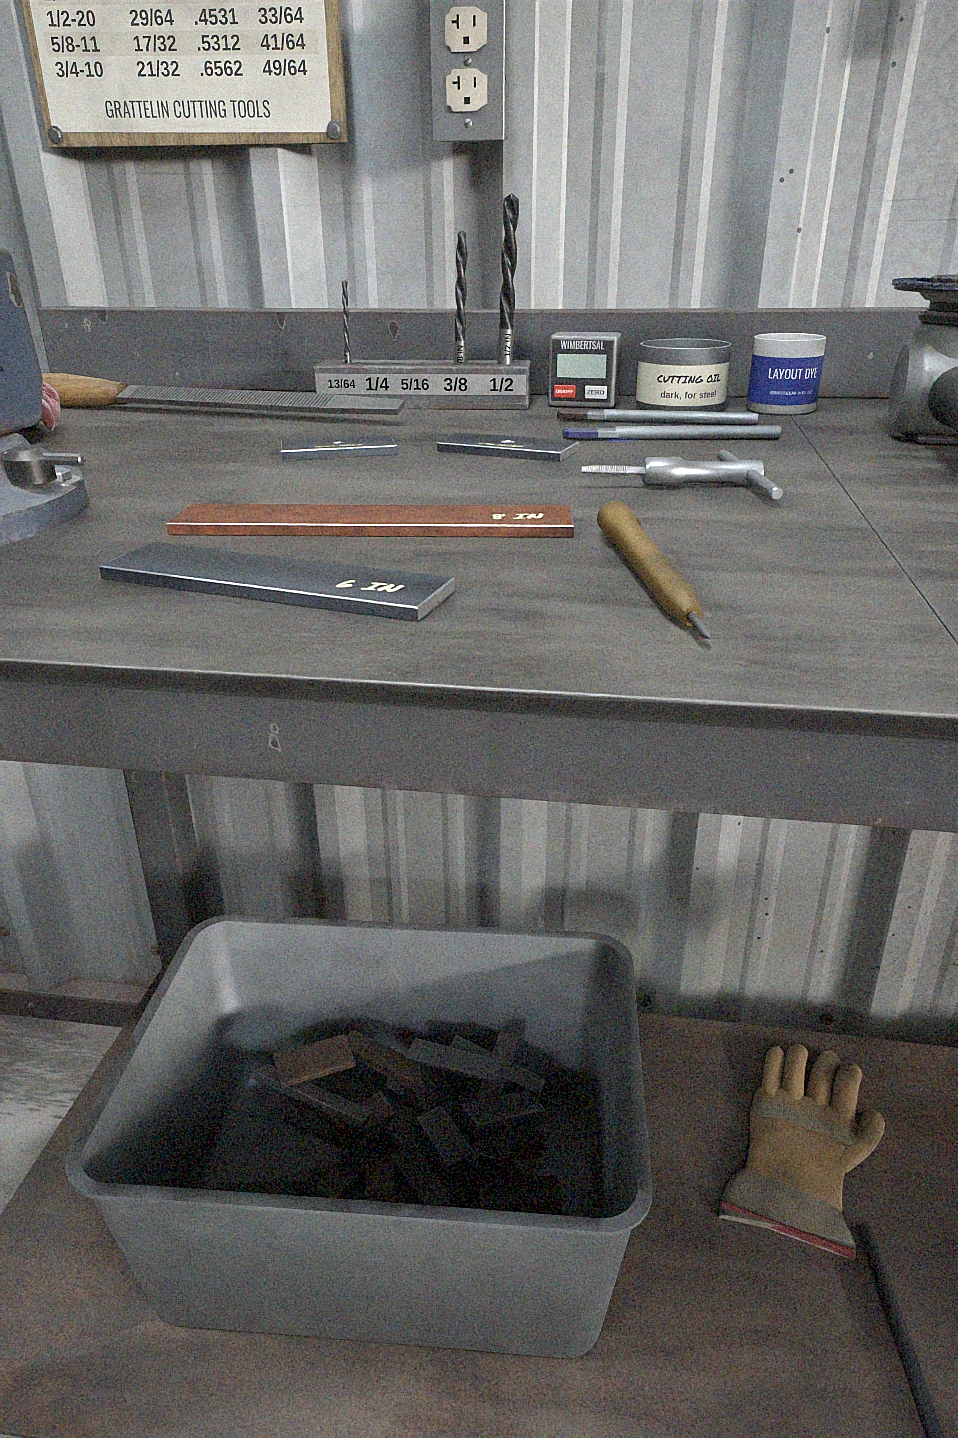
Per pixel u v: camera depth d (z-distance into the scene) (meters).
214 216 0.926
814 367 0.752
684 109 0.829
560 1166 0.943
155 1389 0.773
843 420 0.743
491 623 0.375
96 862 1.318
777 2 0.776
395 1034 1.003
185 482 0.587
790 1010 1.241
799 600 0.394
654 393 0.770
